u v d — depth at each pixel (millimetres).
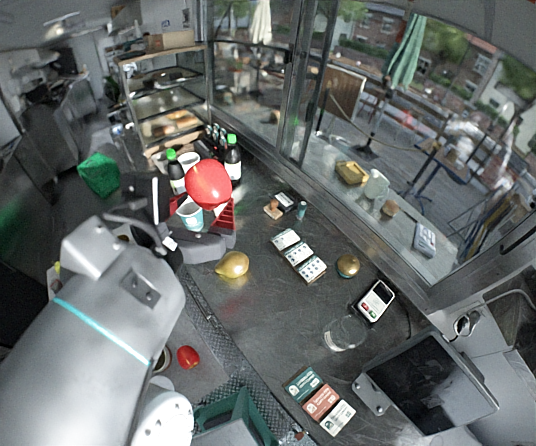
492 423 319
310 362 473
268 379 441
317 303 575
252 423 787
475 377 196
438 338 248
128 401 86
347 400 411
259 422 823
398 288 572
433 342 252
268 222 737
